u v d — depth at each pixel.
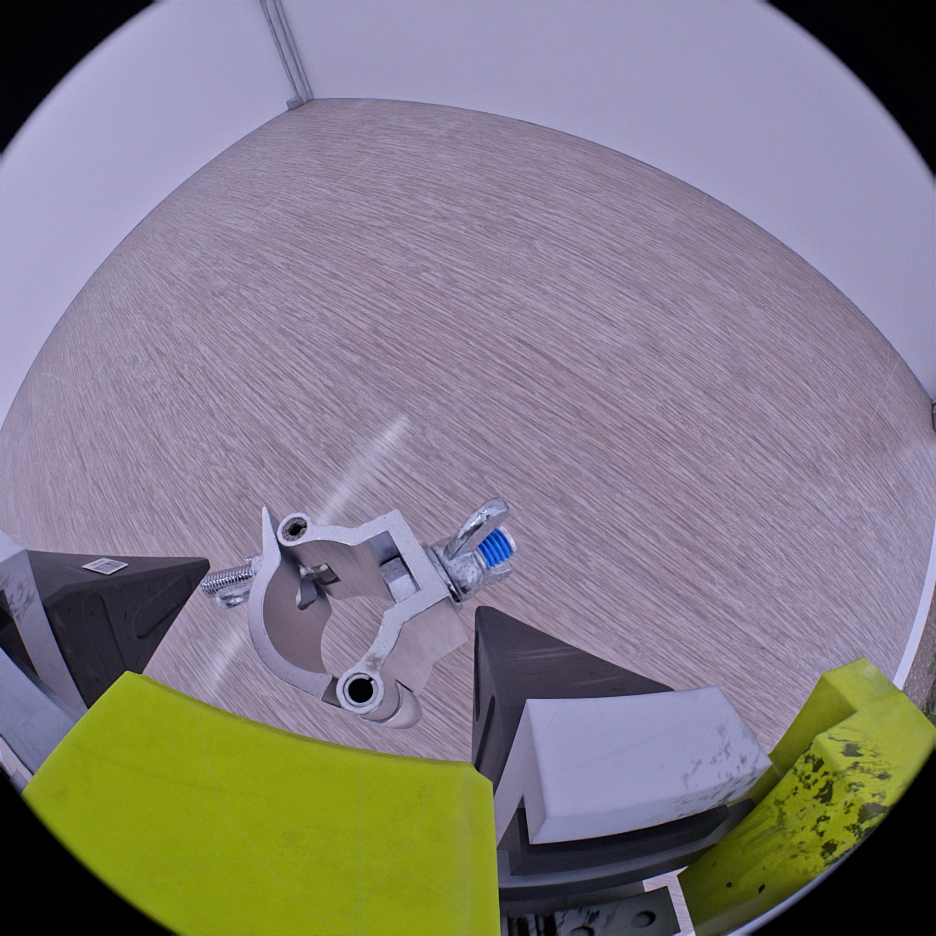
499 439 0.203
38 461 0.247
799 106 0.112
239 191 0.326
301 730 0.164
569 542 0.184
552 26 0.184
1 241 0.155
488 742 0.052
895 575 0.144
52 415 0.263
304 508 0.202
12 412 0.291
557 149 0.289
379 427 0.212
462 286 0.238
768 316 0.214
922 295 0.129
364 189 0.288
